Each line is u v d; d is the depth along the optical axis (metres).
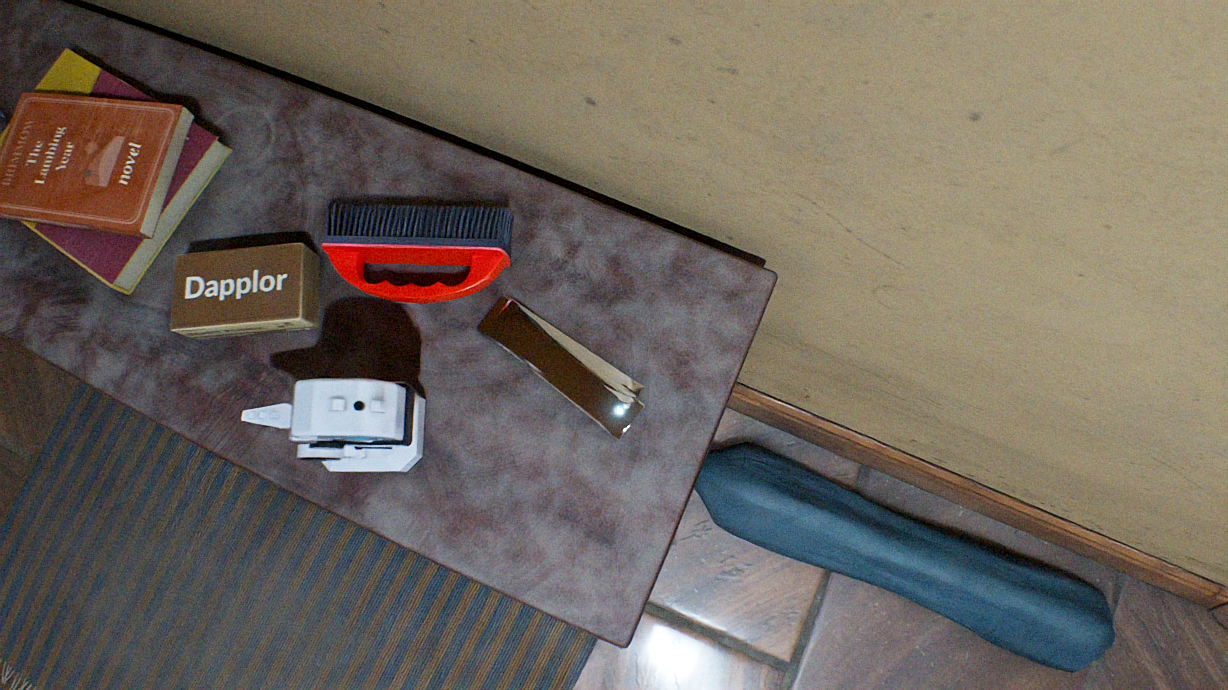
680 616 1.326
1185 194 0.349
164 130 0.611
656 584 1.336
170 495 1.358
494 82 0.563
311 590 1.320
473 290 0.603
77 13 0.697
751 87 0.432
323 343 0.616
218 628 1.306
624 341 0.617
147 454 1.377
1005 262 0.497
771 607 1.327
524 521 0.583
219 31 0.684
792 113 0.440
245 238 0.638
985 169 0.409
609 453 0.595
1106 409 0.664
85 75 0.647
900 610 1.326
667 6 0.392
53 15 0.697
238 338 0.617
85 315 0.622
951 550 1.282
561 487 0.589
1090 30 0.285
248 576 1.325
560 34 0.461
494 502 0.587
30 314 0.622
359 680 1.288
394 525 0.582
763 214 0.588
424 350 0.615
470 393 0.606
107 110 0.617
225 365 0.612
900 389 0.888
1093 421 0.708
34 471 1.369
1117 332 0.517
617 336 0.618
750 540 1.315
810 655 1.308
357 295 0.626
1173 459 0.707
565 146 0.622
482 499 0.587
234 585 1.321
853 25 0.347
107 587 1.320
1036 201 0.416
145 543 1.338
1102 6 0.271
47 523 1.343
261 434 0.598
